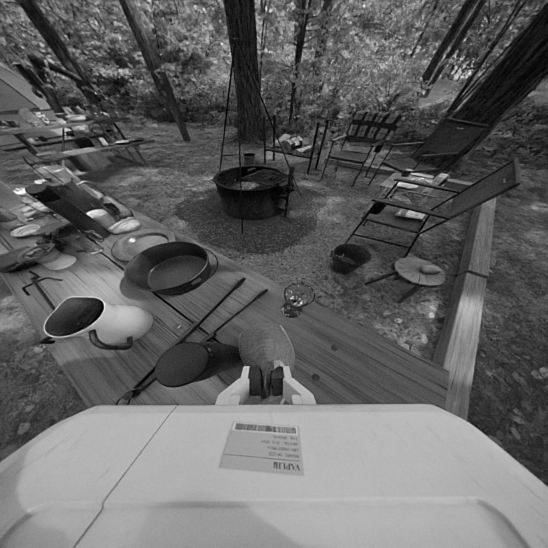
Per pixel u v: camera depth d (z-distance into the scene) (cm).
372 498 5.3
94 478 5.8
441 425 7.8
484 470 6.1
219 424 7.8
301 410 8.6
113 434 7.3
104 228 67.5
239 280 54.7
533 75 191.0
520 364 101.1
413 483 5.7
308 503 5.3
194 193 246.9
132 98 719.9
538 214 207.8
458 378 89.9
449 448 6.8
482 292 125.0
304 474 5.9
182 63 599.3
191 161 337.5
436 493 5.4
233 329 44.2
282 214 209.1
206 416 8.2
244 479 5.8
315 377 37.1
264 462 6.3
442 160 276.1
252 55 303.4
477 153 347.7
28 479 5.7
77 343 42.0
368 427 7.7
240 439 7.1
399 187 171.7
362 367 38.4
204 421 7.9
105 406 8.8
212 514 5.1
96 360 39.5
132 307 41.6
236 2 255.1
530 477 5.9
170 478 5.8
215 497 5.3
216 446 6.8
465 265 145.9
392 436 7.3
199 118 570.5
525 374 97.7
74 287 53.1
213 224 196.2
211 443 6.9
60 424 7.6
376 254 163.0
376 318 120.4
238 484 5.6
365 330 44.0
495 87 208.1
